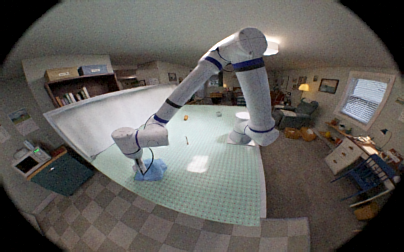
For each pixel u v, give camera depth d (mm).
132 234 467
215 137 912
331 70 1210
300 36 534
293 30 467
